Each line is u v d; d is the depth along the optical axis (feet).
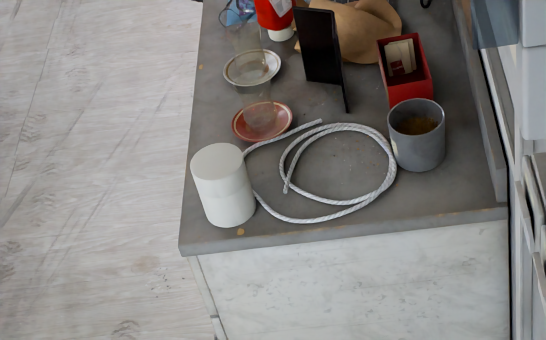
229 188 4.543
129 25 11.571
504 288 4.948
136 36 11.373
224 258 4.794
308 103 5.299
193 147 5.211
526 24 1.778
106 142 10.049
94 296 8.525
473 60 4.943
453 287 4.945
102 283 8.619
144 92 10.551
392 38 5.261
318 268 4.844
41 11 12.181
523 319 4.251
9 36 11.895
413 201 4.624
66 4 12.191
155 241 8.875
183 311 8.211
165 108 10.277
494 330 5.207
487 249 4.731
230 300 5.035
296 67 5.552
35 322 8.433
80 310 8.437
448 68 5.291
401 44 5.241
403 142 4.620
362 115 5.143
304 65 5.356
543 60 1.838
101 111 10.448
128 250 8.856
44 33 11.796
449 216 4.534
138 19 11.630
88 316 8.369
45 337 8.288
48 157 10.048
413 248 4.730
